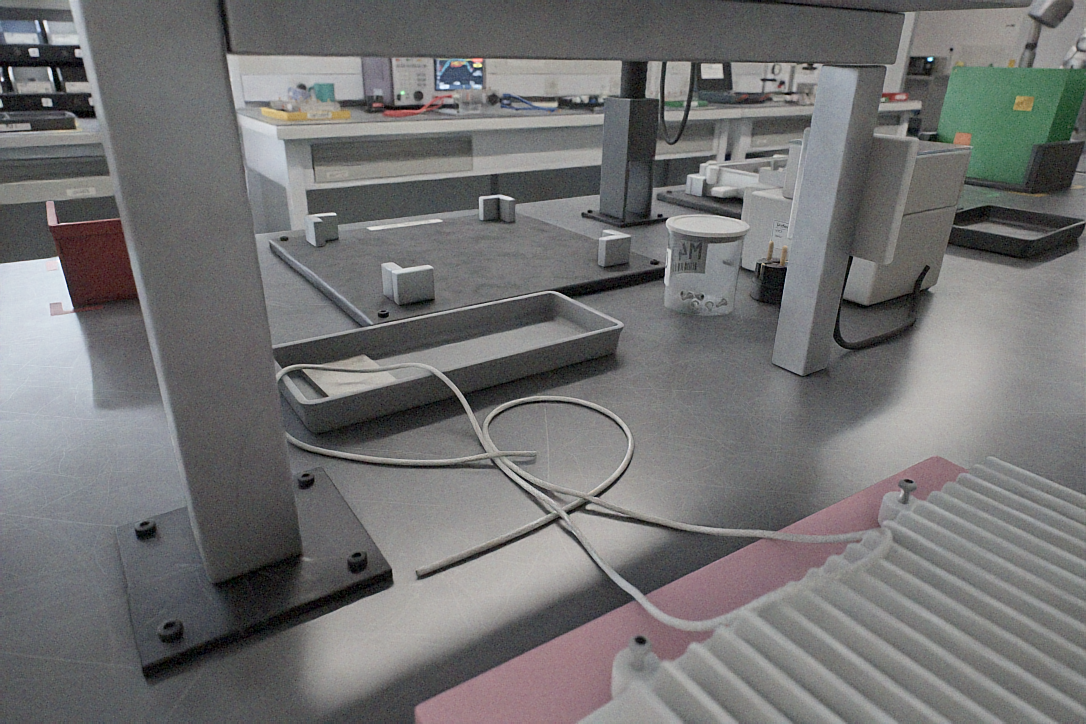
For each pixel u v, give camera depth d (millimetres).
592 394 481
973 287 725
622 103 915
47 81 2261
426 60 2708
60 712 245
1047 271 786
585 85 3583
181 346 253
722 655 216
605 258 723
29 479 375
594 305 652
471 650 273
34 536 332
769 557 309
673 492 374
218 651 270
